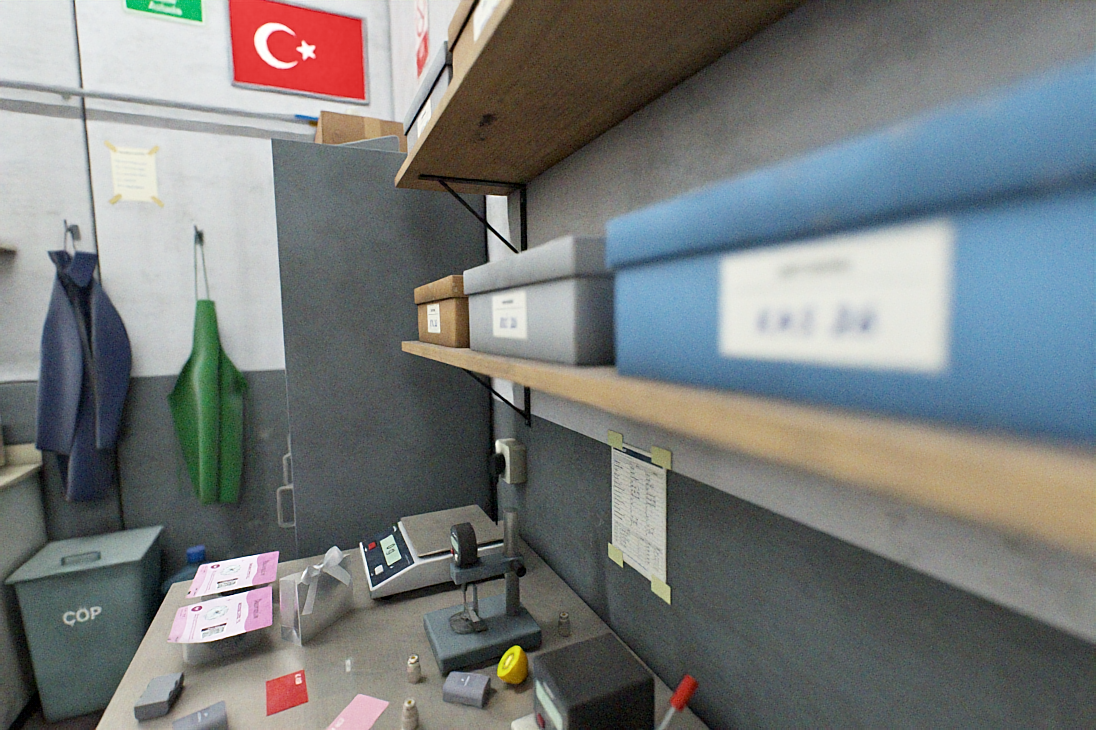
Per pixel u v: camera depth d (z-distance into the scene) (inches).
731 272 10.09
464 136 29.58
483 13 22.42
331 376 44.80
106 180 77.67
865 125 15.98
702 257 10.81
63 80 74.82
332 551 33.36
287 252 42.69
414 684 27.04
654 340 12.43
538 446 40.87
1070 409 5.75
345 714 25.01
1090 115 5.35
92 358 77.70
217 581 35.31
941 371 6.89
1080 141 5.42
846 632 17.47
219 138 83.17
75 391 73.31
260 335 87.64
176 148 80.93
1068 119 5.50
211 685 27.30
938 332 6.88
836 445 7.28
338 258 44.34
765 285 9.38
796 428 7.87
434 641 28.89
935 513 14.75
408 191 46.33
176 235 81.76
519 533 45.84
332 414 45.06
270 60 85.11
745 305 9.82
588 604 34.52
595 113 26.66
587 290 16.34
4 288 73.83
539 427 40.49
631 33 19.21
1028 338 6.04
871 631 16.67
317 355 44.21
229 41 82.37
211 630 29.70
